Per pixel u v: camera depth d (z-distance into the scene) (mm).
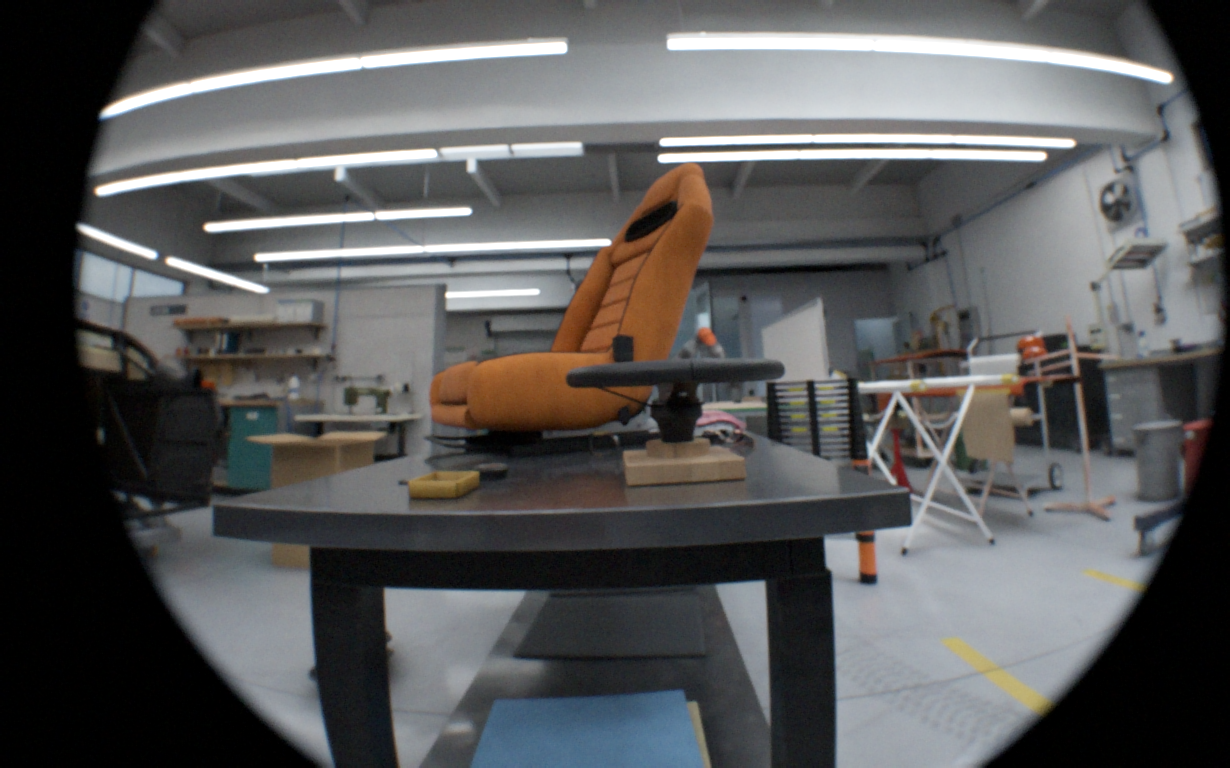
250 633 1590
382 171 7571
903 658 1445
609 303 1585
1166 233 4069
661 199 1629
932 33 4273
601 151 7410
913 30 4273
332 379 4913
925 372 7198
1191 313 3791
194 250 7950
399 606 2003
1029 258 6163
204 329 4938
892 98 4024
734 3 4288
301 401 4501
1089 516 2569
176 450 2433
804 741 607
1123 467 3633
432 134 3959
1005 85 4082
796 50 4098
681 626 1525
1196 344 3551
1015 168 6322
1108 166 4803
